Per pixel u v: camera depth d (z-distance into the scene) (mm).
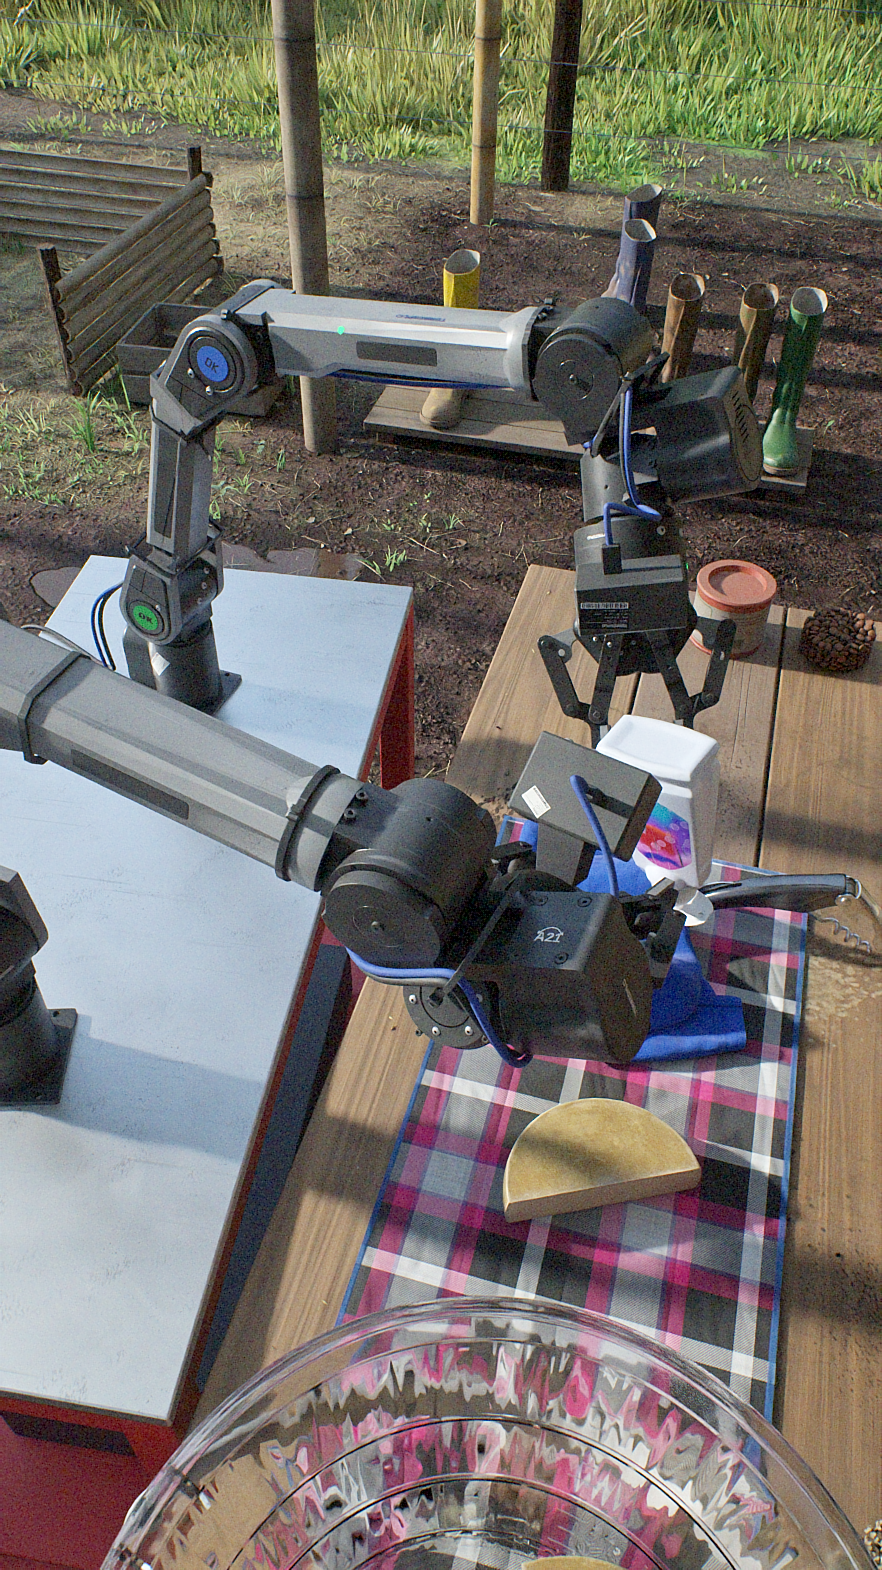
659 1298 765
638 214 3611
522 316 751
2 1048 809
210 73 5861
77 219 4087
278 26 2495
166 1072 865
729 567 1247
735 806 1091
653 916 688
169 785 522
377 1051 899
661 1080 880
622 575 710
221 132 5231
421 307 801
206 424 936
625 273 3449
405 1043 905
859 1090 879
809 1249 792
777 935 979
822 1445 706
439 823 515
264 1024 895
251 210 4507
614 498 774
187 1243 773
